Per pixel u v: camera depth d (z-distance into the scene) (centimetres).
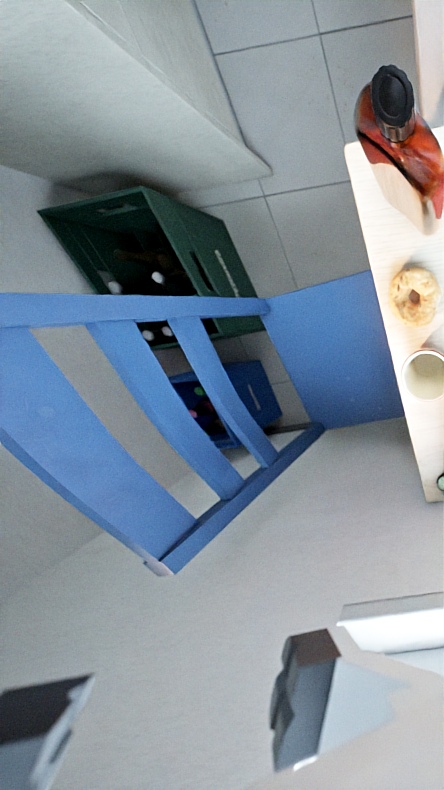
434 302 40.1
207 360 50.3
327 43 75.9
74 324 34.3
